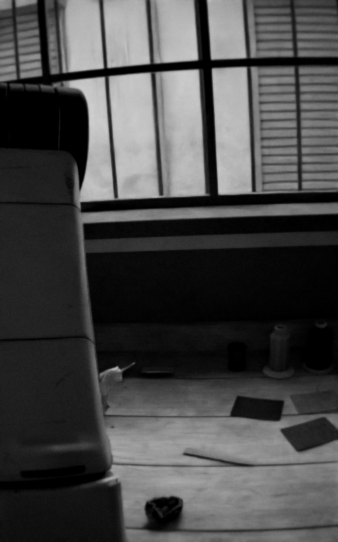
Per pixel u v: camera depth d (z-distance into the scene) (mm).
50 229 342
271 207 1142
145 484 737
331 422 848
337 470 717
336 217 1036
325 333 1007
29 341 305
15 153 358
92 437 291
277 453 783
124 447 837
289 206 1141
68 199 357
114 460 802
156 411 943
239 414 904
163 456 805
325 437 802
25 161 358
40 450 270
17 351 300
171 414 929
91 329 330
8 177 348
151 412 941
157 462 790
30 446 275
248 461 766
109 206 1250
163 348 1189
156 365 1130
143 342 1191
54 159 367
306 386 981
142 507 685
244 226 1069
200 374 1074
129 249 1150
